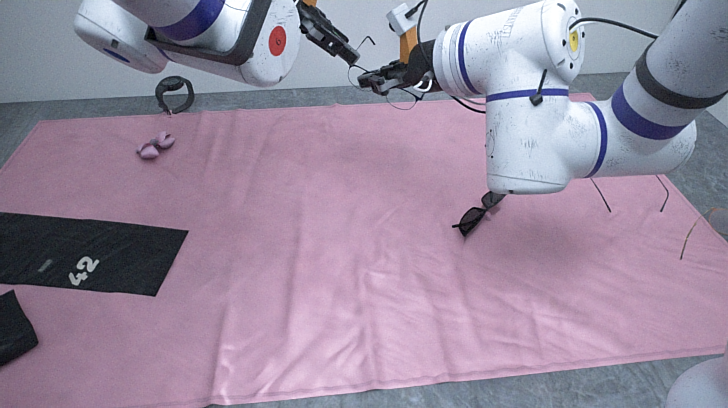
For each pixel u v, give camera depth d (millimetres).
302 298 678
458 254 748
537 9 512
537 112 524
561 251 751
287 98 1111
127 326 650
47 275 713
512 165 542
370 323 649
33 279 708
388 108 1076
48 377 595
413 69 644
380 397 576
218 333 638
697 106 457
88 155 943
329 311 668
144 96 1118
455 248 757
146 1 354
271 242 767
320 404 570
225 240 770
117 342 631
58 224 795
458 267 726
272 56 451
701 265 731
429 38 1089
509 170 545
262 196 851
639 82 480
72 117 1049
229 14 408
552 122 528
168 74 1087
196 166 916
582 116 537
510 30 527
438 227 786
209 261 737
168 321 656
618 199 845
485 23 557
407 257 739
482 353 618
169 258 739
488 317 661
